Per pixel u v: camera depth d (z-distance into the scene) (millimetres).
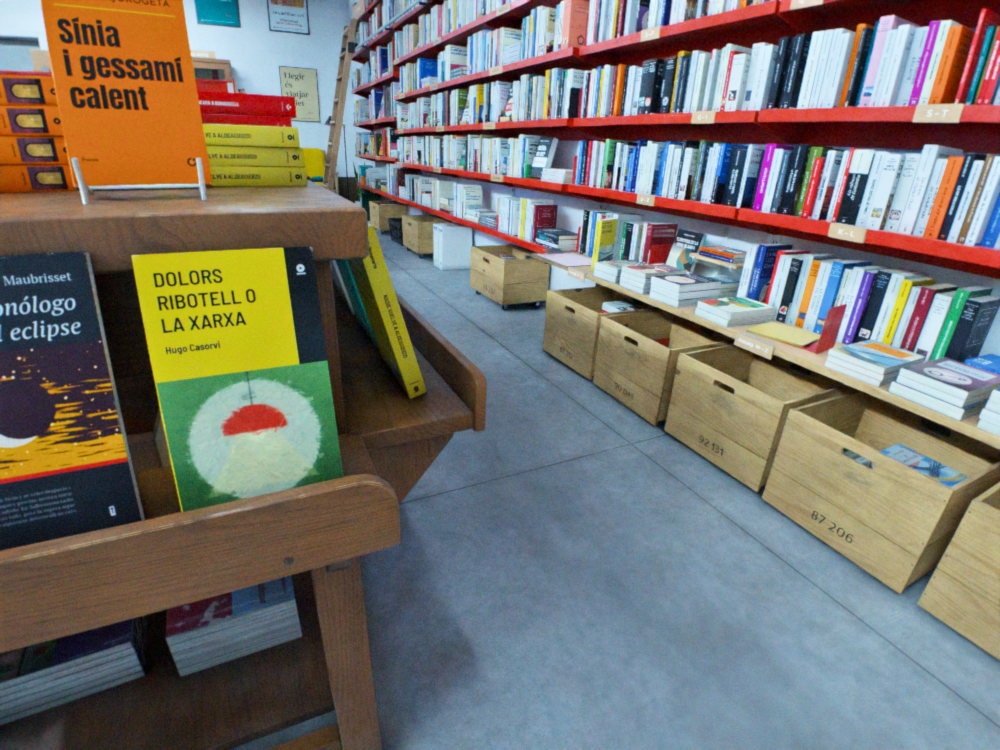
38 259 332
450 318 2984
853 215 1335
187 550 339
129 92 423
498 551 1264
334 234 427
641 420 1932
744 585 1189
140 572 330
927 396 1081
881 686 952
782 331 1518
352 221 429
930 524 1079
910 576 1134
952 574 1055
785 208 1520
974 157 1079
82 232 347
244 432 408
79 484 359
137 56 423
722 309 1564
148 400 995
